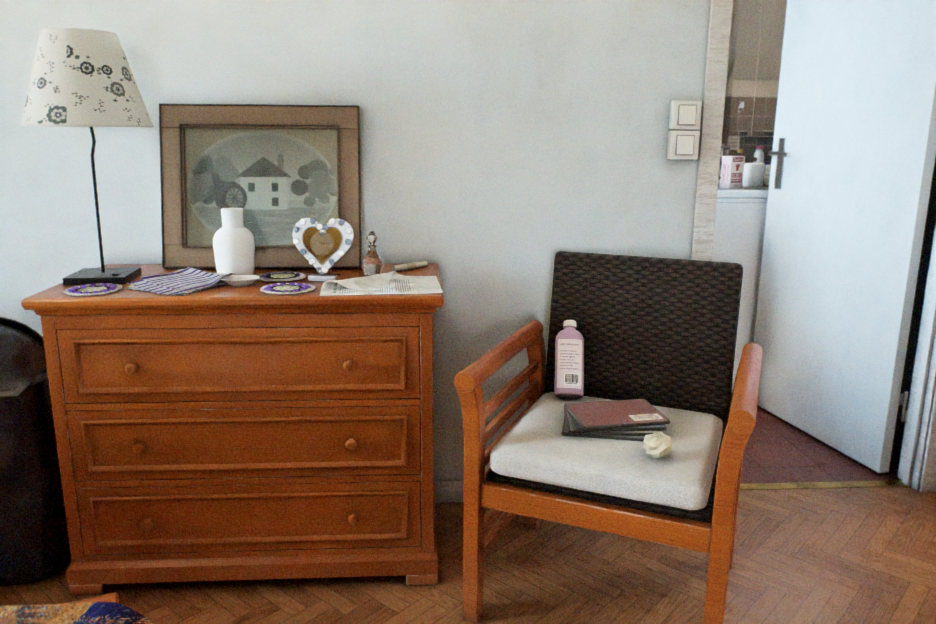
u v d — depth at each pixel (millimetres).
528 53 2006
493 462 1630
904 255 2343
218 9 1933
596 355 1979
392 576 1905
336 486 1804
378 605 1788
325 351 1725
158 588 1848
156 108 1980
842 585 1882
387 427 1778
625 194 2110
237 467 1771
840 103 2571
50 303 1636
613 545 2057
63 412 1719
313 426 1765
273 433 1763
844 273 2594
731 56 3957
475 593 1709
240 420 1744
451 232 2104
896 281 2378
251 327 1707
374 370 1743
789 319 2884
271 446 1770
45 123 1630
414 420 1778
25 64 1935
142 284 1751
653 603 1804
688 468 1527
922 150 2259
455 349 2184
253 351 1715
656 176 2104
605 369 1972
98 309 1650
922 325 2355
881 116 2403
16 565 1832
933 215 2446
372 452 1790
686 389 1897
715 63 2032
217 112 1963
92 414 1725
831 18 2592
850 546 2061
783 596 1835
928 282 2325
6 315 2081
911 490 2390
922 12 2234
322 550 1840
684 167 2103
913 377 2399
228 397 1736
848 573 1934
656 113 2064
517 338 1878
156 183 2024
